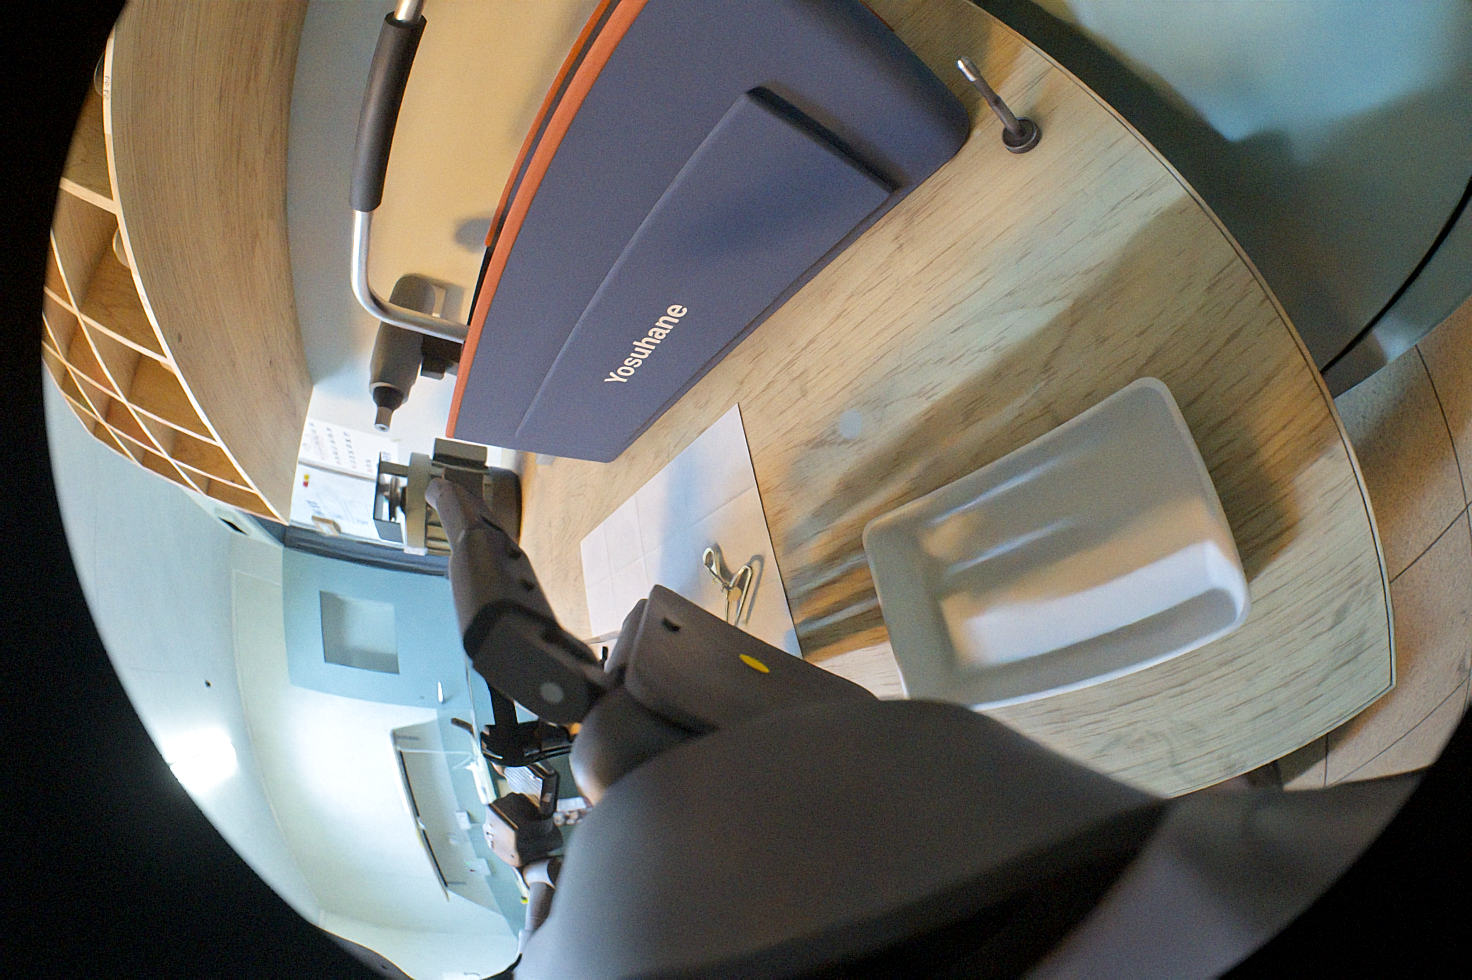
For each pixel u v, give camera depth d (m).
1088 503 0.129
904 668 0.142
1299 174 0.090
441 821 1.125
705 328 0.256
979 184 0.190
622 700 0.055
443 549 0.573
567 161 0.158
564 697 0.057
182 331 0.132
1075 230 0.154
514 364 0.249
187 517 0.652
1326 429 0.076
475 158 0.388
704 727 0.052
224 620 0.759
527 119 0.377
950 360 0.184
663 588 0.123
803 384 0.243
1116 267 0.140
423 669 1.656
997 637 0.136
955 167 0.202
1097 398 0.138
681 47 0.134
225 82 0.104
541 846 0.311
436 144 0.357
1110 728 0.097
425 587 1.930
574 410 0.296
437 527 0.551
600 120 0.148
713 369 0.309
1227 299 0.109
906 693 0.137
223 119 0.122
